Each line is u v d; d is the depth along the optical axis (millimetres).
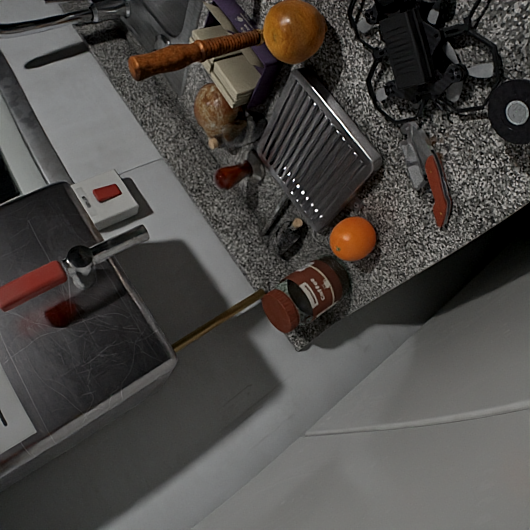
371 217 550
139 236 433
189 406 628
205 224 765
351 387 724
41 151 715
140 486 563
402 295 842
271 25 422
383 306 816
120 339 441
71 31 856
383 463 349
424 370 518
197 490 584
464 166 413
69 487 532
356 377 735
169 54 412
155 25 749
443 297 874
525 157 356
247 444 632
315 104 505
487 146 383
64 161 726
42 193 478
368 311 800
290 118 551
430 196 450
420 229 496
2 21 810
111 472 559
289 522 359
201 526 511
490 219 416
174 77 784
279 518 382
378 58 416
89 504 532
